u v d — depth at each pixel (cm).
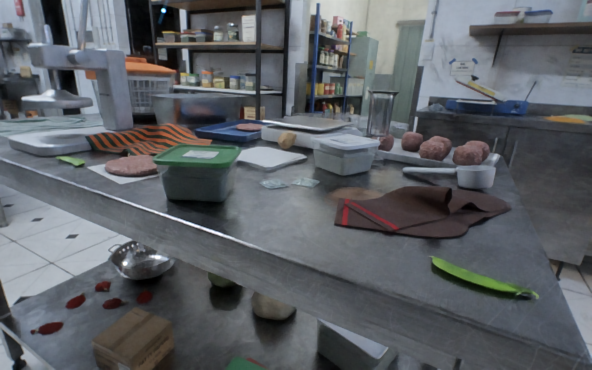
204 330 103.8
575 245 169.7
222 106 107.0
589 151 156.3
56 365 89.2
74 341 97.2
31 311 108.3
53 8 671.6
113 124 77.9
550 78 198.3
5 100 524.0
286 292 38.5
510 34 199.1
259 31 236.6
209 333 102.7
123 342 85.7
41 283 158.6
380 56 588.4
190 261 46.2
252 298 113.0
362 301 28.2
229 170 46.3
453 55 219.8
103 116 79.0
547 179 167.7
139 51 410.8
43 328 100.3
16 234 203.2
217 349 96.9
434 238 36.6
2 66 539.3
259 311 108.0
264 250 32.5
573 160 160.3
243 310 113.5
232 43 250.3
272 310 107.0
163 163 40.6
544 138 163.5
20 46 493.3
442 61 224.0
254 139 88.6
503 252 34.2
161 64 443.4
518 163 172.0
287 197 46.9
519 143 169.3
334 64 404.8
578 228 167.0
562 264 179.3
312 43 415.0
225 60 313.6
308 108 412.1
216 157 44.6
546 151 164.6
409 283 28.1
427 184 56.2
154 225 40.6
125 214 43.2
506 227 40.4
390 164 68.7
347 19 502.8
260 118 269.6
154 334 88.8
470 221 40.9
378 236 36.4
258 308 107.8
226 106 108.5
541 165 167.3
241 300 118.5
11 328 100.9
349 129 85.7
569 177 163.0
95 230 213.0
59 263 175.4
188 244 38.2
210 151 47.6
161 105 96.4
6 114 468.6
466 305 25.7
